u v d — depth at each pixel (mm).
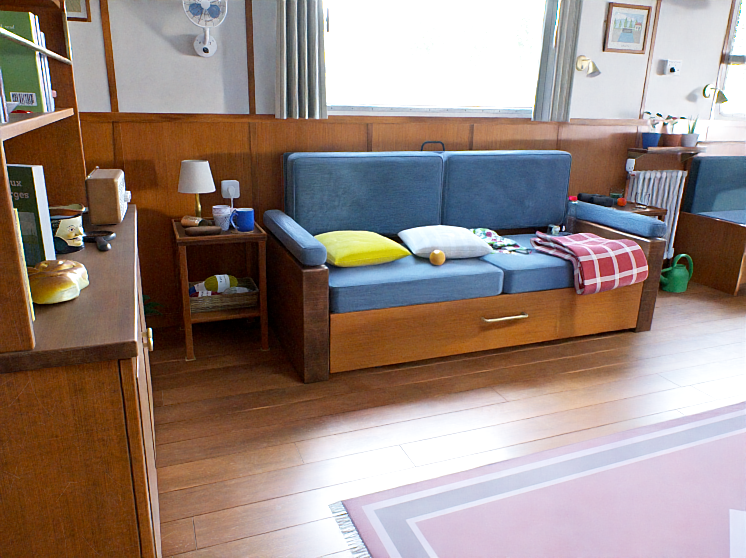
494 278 2606
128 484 928
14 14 1264
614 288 2781
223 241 2519
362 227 2989
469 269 2599
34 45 1054
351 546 1560
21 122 947
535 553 1546
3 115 907
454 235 2727
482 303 2637
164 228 2860
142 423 970
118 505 932
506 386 2456
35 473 869
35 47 1069
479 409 2268
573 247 2714
